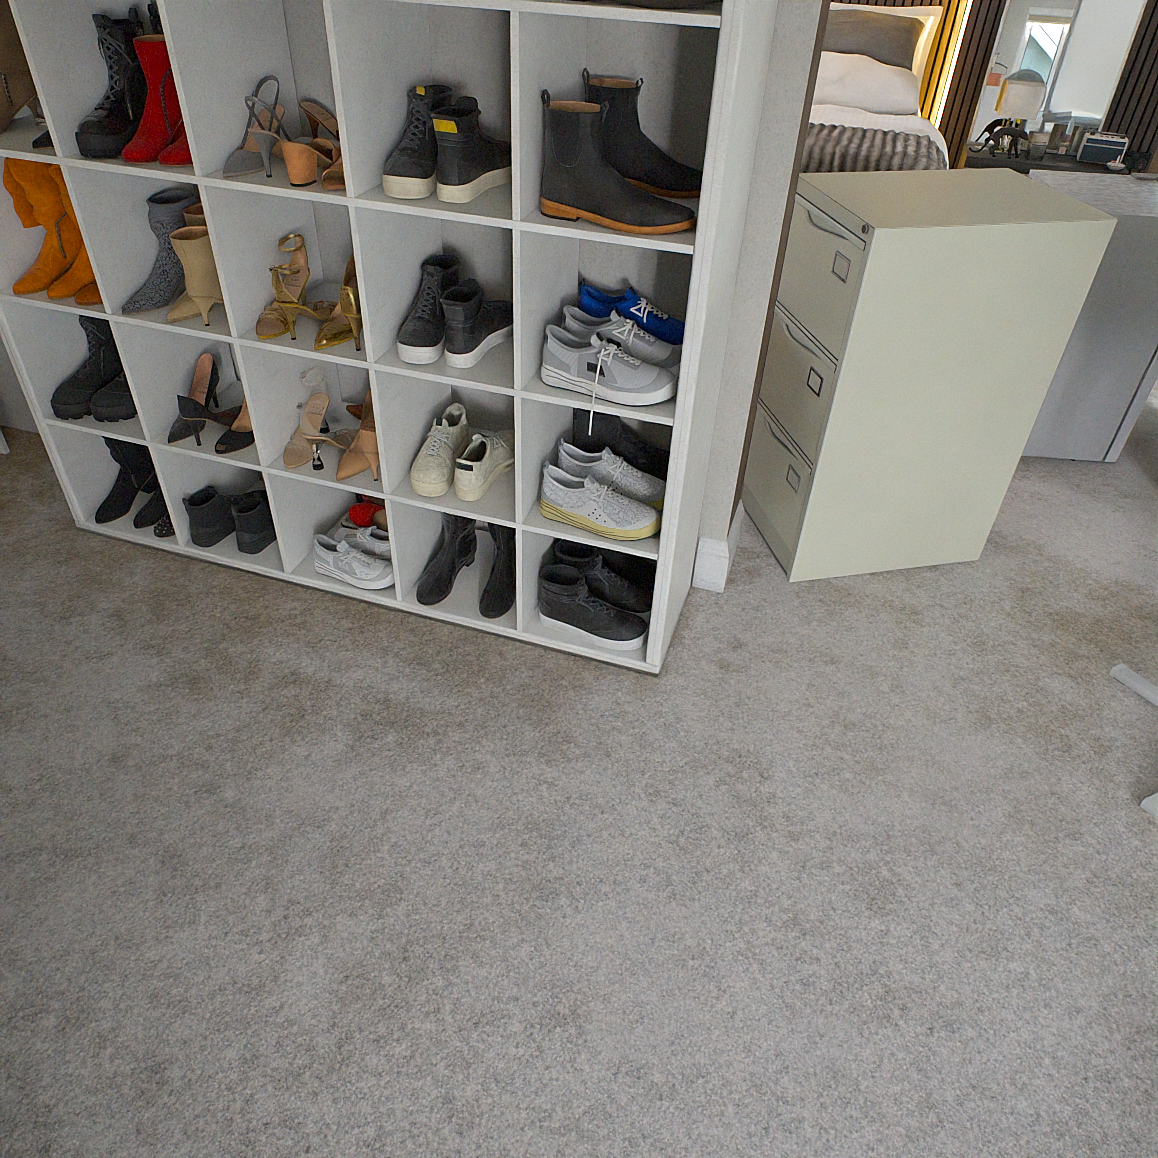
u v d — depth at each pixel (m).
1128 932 1.752
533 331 1.871
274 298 2.134
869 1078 1.524
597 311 2.032
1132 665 2.353
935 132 3.972
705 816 1.934
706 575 2.514
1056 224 2.024
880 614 2.482
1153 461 3.194
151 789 1.942
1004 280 2.088
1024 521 2.867
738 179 1.667
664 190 1.800
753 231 1.931
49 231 2.215
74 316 2.436
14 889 1.746
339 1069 1.507
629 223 1.617
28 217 2.209
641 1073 1.518
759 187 1.874
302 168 1.761
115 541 2.629
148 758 2.008
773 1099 1.493
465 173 1.701
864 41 4.566
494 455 2.209
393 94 1.789
